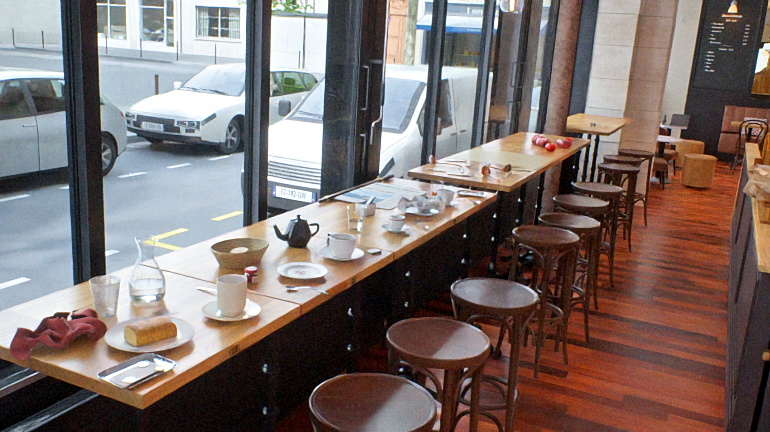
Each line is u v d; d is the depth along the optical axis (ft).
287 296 6.843
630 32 27.193
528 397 12.914
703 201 31.242
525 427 11.897
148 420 6.424
